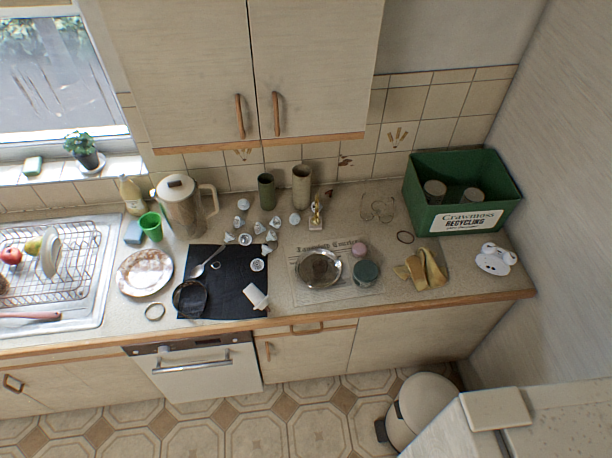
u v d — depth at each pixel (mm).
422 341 1817
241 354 1629
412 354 1931
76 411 2079
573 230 1270
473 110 1581
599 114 1134
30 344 1352
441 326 1710
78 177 1610
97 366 1593
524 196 1491
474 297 1454
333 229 1642
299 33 938
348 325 1591
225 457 1950
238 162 1638
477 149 1637
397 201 1734
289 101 1075
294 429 2023
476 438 676
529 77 1405
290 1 882
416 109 1543
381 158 1718
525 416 682
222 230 1640
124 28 884
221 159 1615
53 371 1577
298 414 2065
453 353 1990
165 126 1088
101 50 1237
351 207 1714
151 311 1422
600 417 694
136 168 1641
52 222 1662
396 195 1755
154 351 1496
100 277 1504
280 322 1401
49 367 1544
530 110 1415
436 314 1609
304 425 2034
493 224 1581
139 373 1700
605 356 1197
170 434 2012
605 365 1201
